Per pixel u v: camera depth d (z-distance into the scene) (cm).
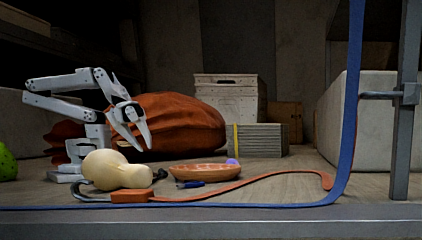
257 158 140.6
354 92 52.5
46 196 61.1
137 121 76.6
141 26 287.6
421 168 95.3
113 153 63.9
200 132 137.7
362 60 261.8
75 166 76.1
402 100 52.2
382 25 146.8
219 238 45.0
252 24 289.6
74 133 108.4
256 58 297.1
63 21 218.1
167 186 71.9
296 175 89.4
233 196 61.4
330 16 149.2
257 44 294.1
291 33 293.2
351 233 45.1
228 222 44.0
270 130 138.0
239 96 189.5
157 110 125.1
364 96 52.5
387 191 66.7
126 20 286.0
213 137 144.4
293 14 289.2
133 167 63.4
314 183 76.3
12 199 58.4
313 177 85.8
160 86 301.2
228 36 291.5
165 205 51.8
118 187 65.3
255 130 138.4
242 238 45.1
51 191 65.9
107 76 72.9
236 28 290.1
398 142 55.4
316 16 290.2
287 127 157.9
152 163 119.5
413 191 66.8
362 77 88.1
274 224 44.3
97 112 75.7
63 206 50.9
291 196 61.5
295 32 293.1
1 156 76.0
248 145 151.5
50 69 194.7
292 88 305.5
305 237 45.0
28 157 135.6
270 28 291.0
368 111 90.5
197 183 69.8
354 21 50.7
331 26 148.4
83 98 238.2
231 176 79.5
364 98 56.6
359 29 50.4
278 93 306.3
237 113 192.8
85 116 74.4
